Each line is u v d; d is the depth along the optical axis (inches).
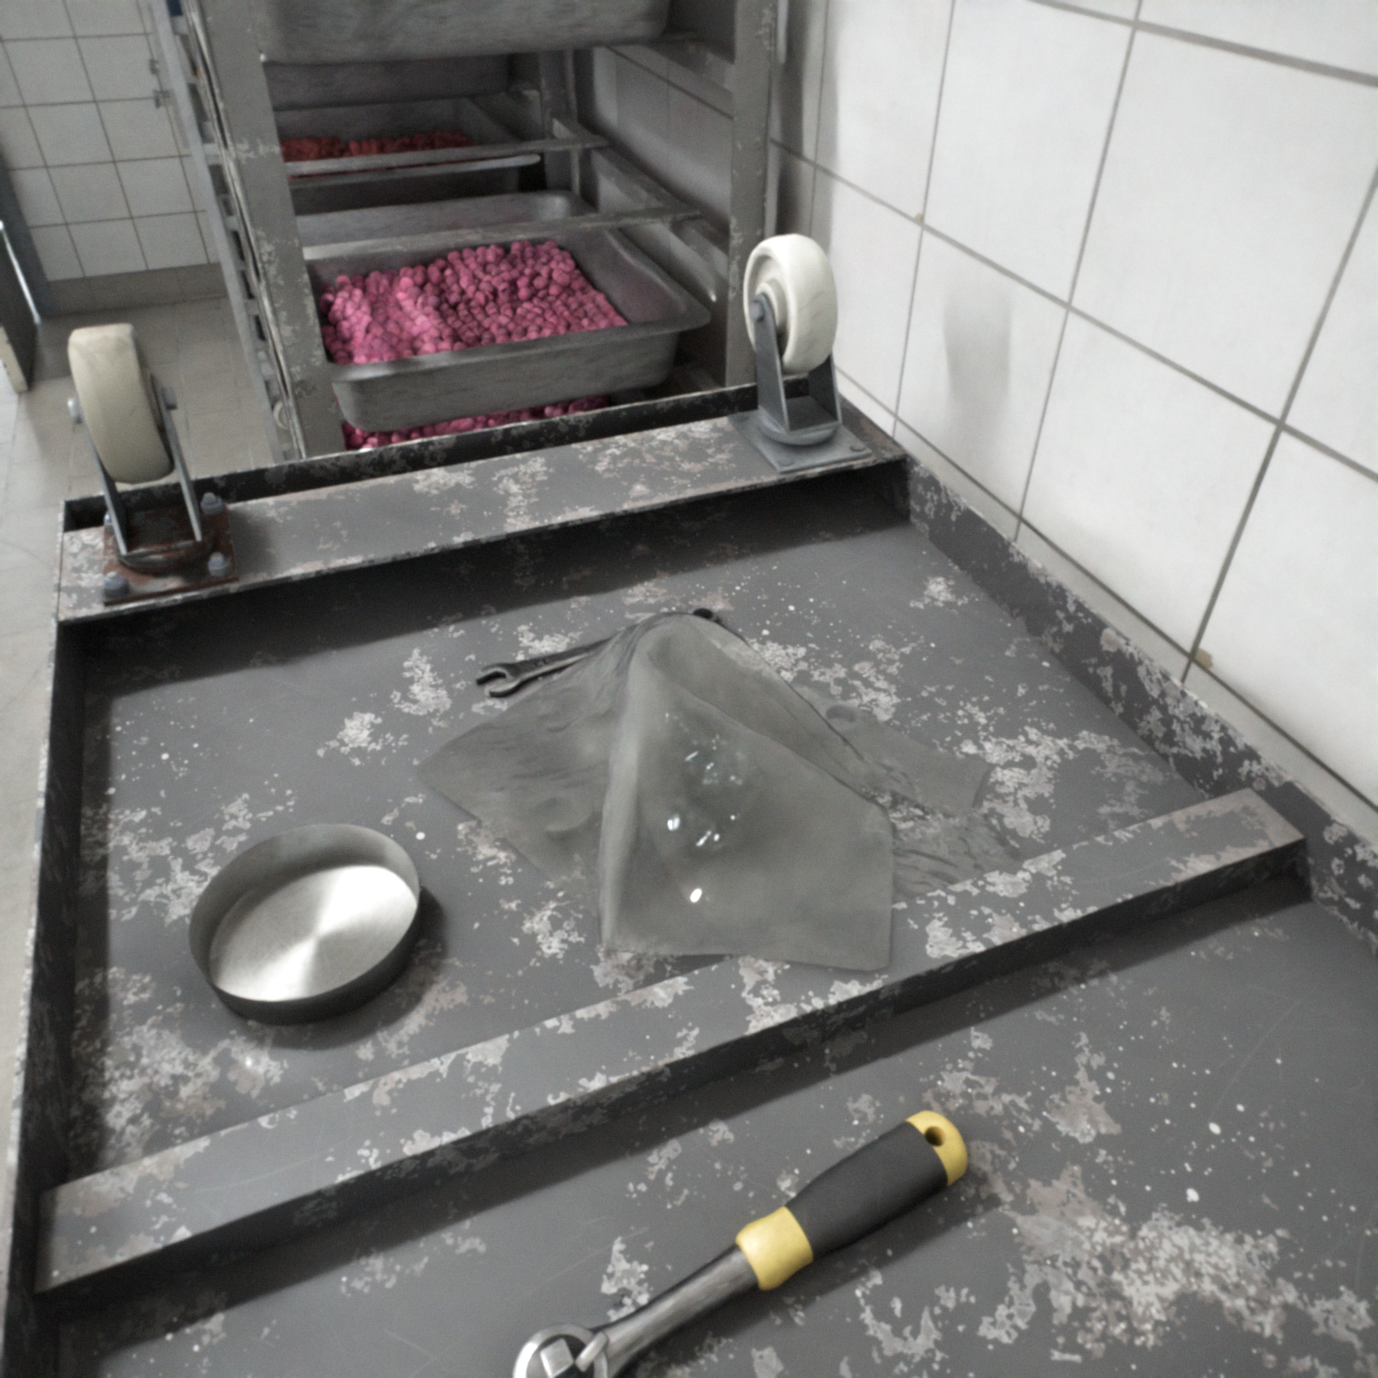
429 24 39.94
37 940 19.68
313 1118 17.87
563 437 35.95
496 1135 17.96
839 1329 16.57
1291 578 26.24
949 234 35.53
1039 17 29.68
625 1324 16.06
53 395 131.29
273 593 31.36
